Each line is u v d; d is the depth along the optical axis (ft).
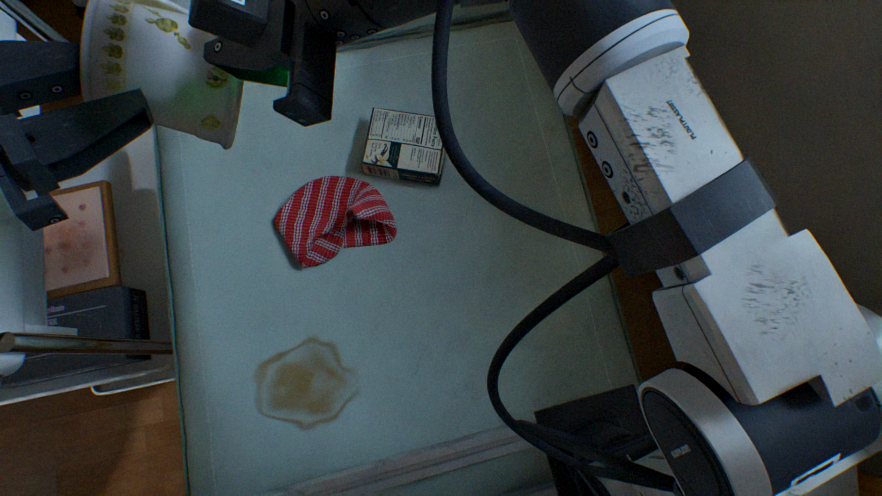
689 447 0.645
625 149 0.635
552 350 2.093
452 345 2.104
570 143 2.377
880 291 2.450
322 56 0.922
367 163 2.137
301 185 2.243
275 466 1.991
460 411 2.039
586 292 2.140
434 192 2.238
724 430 0.593
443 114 0.742
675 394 0.640
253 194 2.235
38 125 0.988
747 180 0.606
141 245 2.854
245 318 2.121
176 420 4.152
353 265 2.165
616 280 4.400
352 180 2.236
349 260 2.169
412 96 2.339
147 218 2.888
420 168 2.131
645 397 0.732
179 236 2.209
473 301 2.140
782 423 0.596
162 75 1.110
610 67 0.616
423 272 2.159
